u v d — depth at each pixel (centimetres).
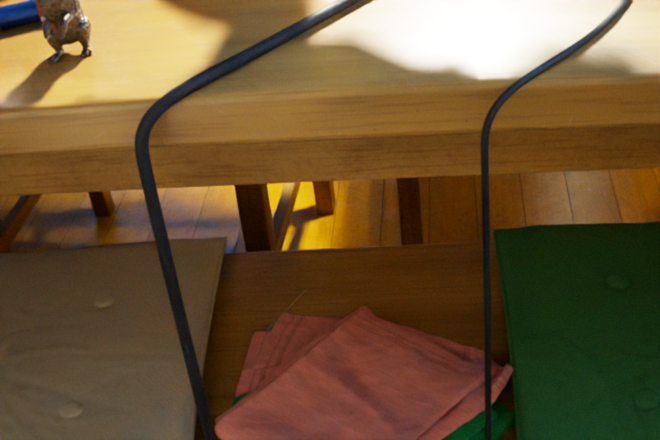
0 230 137.0
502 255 80.7
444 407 66.8
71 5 54.3
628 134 57.0
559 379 67.2
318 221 165.4
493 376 70.6
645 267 75.9
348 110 50.3
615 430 62.5
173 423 67.7
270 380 71.8
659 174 166.1
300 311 80.3
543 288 75.2
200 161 60.6
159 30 58.4
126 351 74.2
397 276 82.7
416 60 51.4
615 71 48.4
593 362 67.9
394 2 58.0
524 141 57.9
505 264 79.3
